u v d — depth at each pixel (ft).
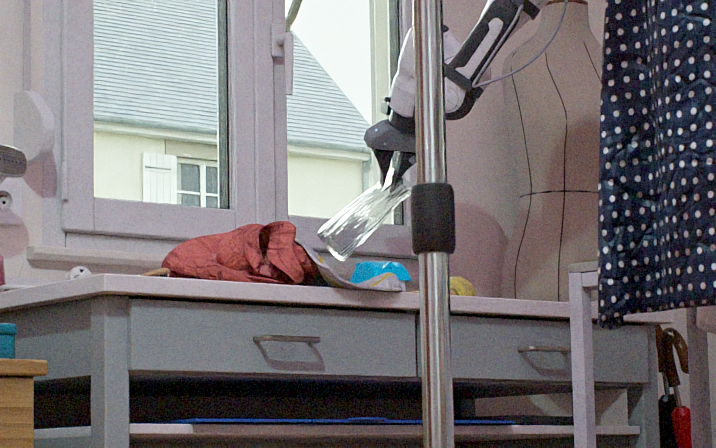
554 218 13.403
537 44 13.653
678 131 6.034
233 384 10.825
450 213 5.005
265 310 10.172
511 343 11.303
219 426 9.988
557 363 11.530
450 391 4.956
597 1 14.717
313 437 11.169
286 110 12.879
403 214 13.536
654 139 6.241
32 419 9.336
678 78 6.046
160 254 12.050
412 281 13.387
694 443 11.337
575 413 10.544
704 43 5.997
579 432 10.514
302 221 12.854
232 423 10.270
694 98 5.995
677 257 6.029
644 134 6.282
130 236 12.036
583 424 10.499
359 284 11.085
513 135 13.654
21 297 10.121
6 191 11.474
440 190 4.994
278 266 10.376
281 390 11.641
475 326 11.134
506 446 12.970
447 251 4.988
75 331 9.857
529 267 13.335
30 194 11.607
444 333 4.965
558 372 11.526
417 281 13.415
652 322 12.068
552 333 11.532
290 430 10.281
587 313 10.603
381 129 12.198
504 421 11.208
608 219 6.241
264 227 10.530
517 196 14.265
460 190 13.899
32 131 11.396
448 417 4.940
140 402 11.938
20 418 9.295
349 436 11.097
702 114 5.969
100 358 9.587
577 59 13.678
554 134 13.416
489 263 14.000
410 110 12.062
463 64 11.576
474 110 14.083
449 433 4.936
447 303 4.984
